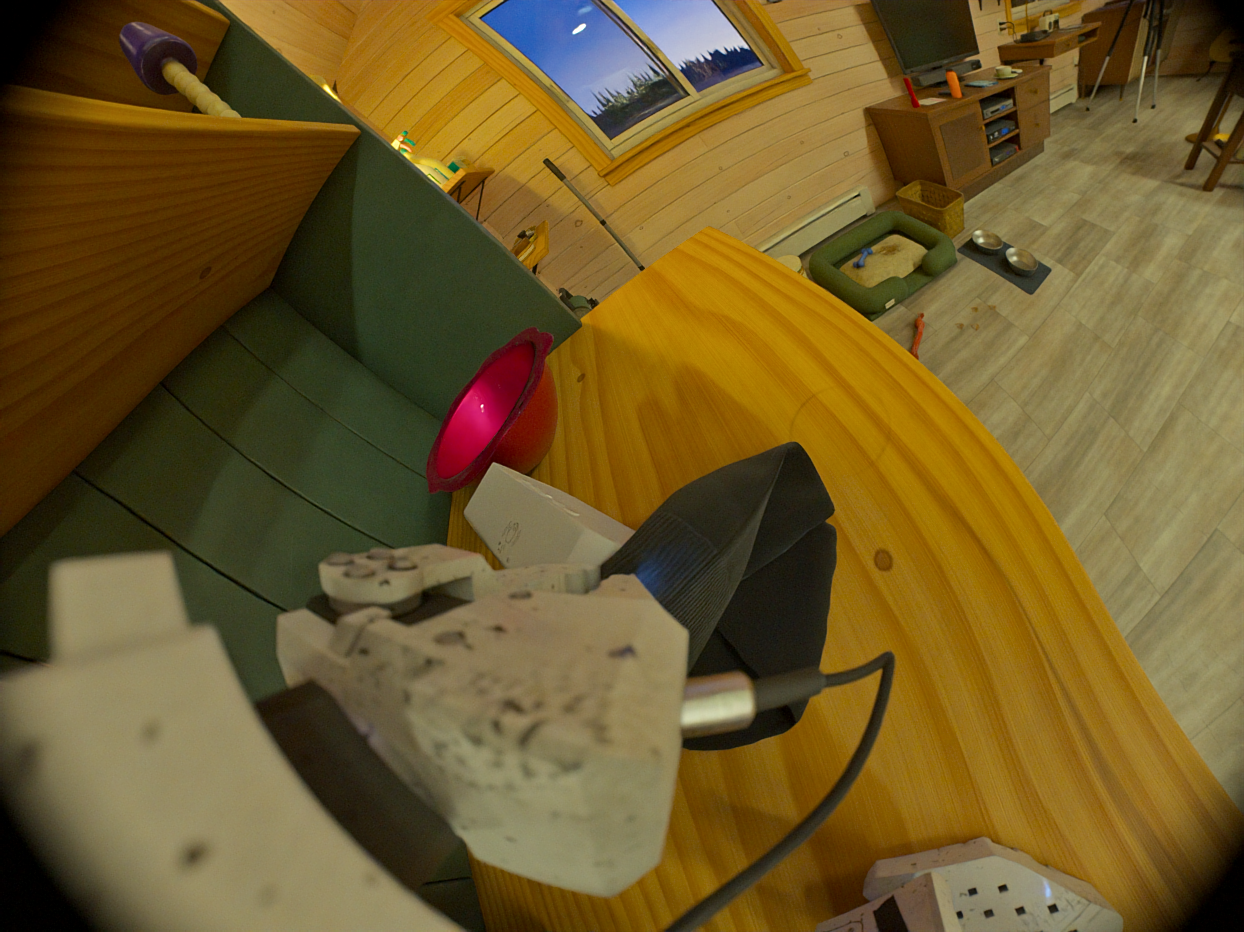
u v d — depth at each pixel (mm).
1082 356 505
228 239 118
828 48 793
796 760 105
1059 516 473
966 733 64
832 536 148
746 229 1545
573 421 337
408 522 342
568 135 1096
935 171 980
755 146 1240
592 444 302
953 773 56
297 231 237
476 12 570
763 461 160
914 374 163
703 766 125
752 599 158
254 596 146
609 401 319
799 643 128
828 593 134
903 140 1006
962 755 59
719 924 53
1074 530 418
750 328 261
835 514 159
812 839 72
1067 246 575
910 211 1170
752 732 123
